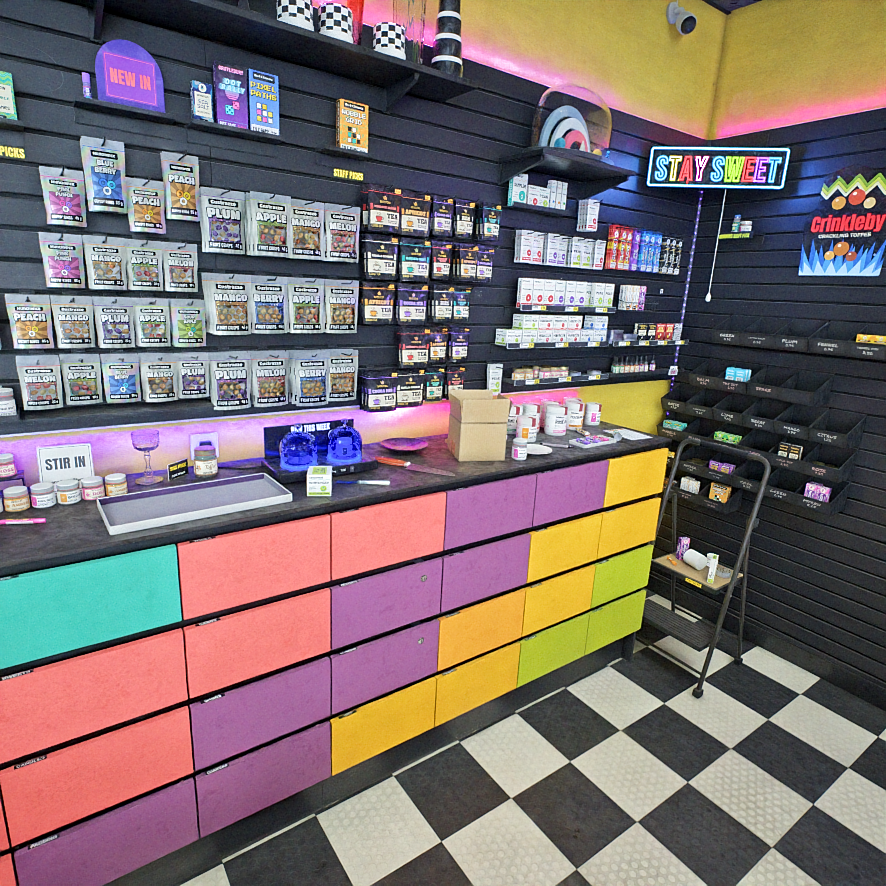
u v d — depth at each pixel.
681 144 2.761
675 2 2.525
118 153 1.429
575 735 2.292
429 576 1.849
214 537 1.415
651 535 2.563
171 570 1.365
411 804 1.951
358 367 2.066
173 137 1.559
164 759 1.471
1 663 1.206
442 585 1.893
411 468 1.874
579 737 2.283
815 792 2.077
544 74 2.232
